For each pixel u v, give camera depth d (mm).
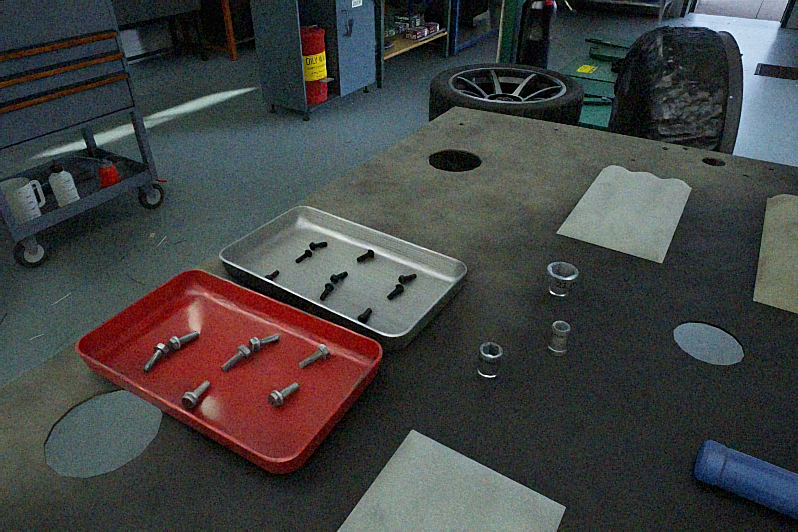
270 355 470
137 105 2268
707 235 654
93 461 1435
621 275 586
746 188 755
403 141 889
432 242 638
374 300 533
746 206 713
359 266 580
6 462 395
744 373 469
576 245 634
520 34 2822
